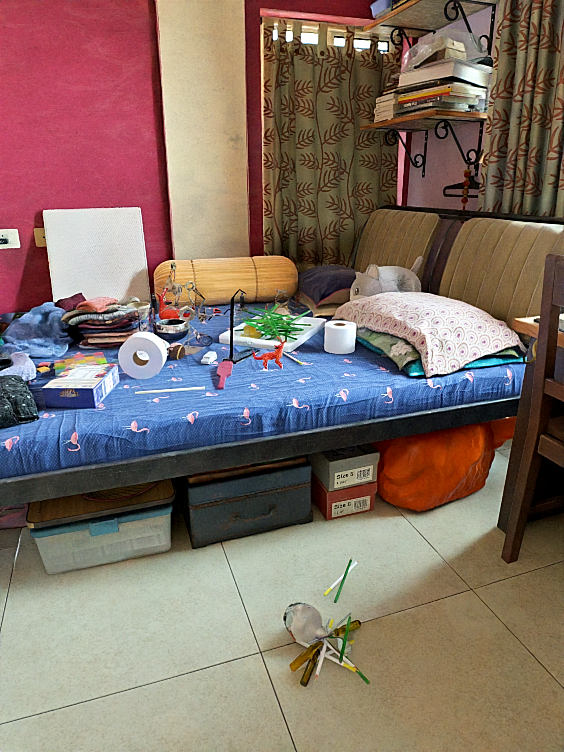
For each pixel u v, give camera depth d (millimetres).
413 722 1018
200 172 2545
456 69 2147
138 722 1021
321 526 1623
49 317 1955
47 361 1751
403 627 1245
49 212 2396
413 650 1182
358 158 2863
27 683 1101
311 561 1471
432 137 2713
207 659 1163
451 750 964
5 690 1084
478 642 1199
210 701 1065
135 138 2439
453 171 2587
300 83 2637
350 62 2680
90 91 2313
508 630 1230
